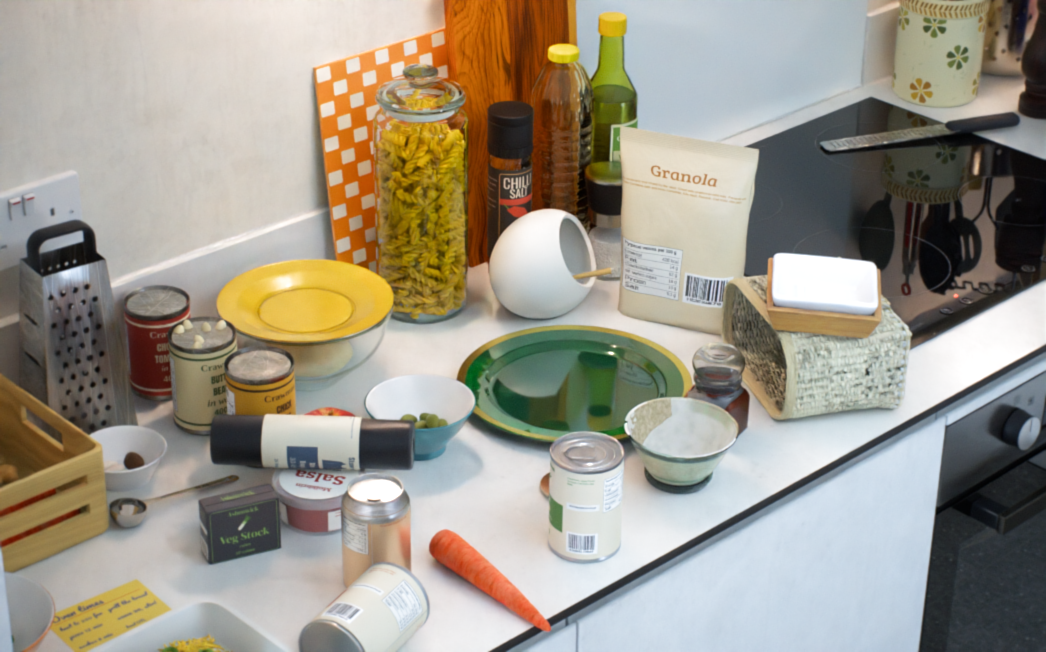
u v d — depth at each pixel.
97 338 2.260
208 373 2.292
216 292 2.498
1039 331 2.571
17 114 2.236
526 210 2.623
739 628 2.321
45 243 2.307
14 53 2.208
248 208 2.504
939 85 3.179
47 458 2.209
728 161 2.476
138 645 1.939
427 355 2.494
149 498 2.213
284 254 2.552
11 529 2.066
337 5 2.491
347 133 2.549
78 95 2.282
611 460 2.095
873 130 3.104
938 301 2.626
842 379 2.338
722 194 2.484
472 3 2.580
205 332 2.315
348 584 2.052
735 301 2.488
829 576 2.417
